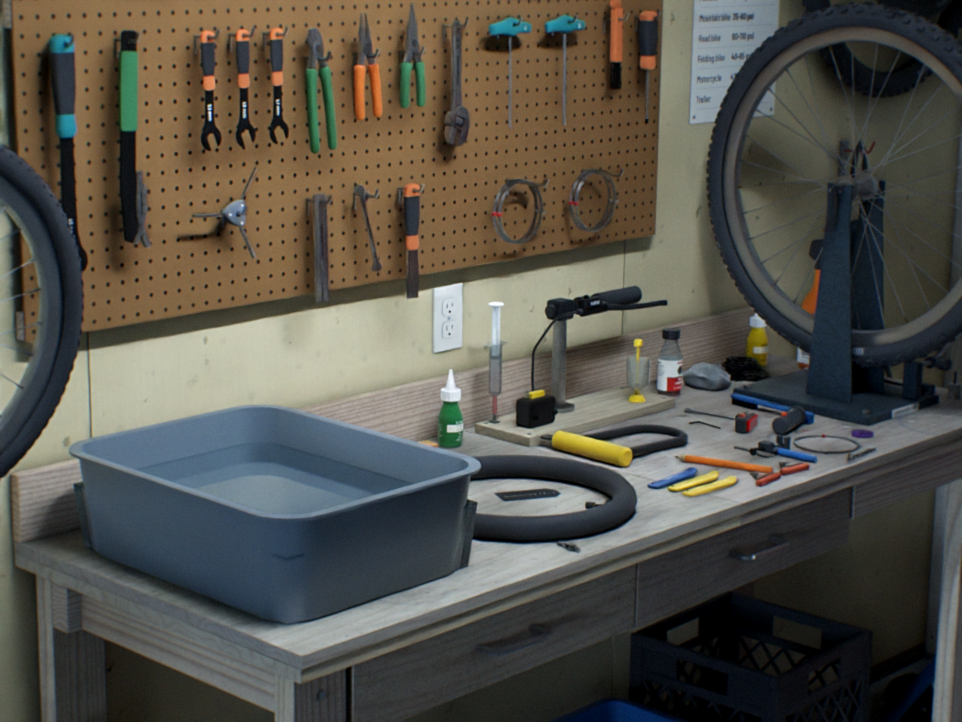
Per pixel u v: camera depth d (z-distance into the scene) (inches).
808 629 172.00
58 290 93.57
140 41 108.24
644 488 120.09
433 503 101.05
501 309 135.36
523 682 143.94
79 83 105.76
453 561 103.58
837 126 162.24
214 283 114.94
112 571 103.70
